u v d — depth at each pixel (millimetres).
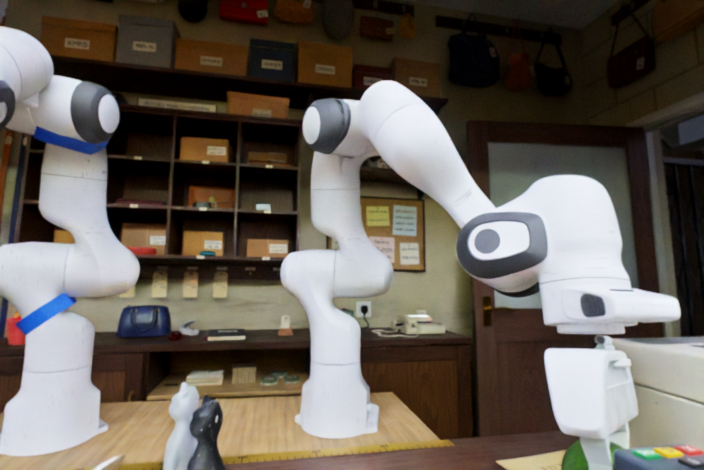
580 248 412
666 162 3269
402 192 2195
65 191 724
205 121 1795
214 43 1846
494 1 2352
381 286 821
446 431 1671
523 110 2428
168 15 2058
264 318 1958
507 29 2448
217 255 1869
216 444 397
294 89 1913
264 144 2064
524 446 553
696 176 6026
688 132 6081
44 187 725
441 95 2325
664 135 6372
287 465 490
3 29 547
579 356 349
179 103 1774
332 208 799
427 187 622
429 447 545
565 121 2481
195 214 1817
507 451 536
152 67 1750
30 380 706
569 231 420
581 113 2515
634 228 2065
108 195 1714
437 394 1684
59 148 712
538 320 1954
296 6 2062
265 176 1940
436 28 2378
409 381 1667
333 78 1952
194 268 1903
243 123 1814
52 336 718
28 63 553
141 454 685
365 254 817
